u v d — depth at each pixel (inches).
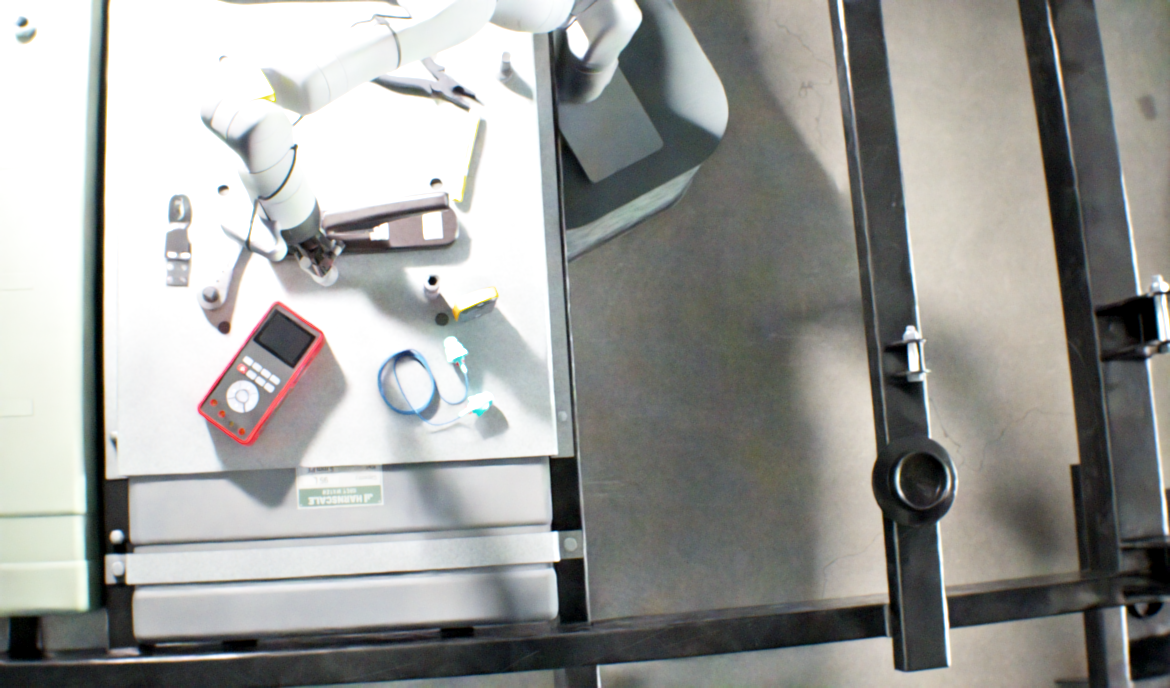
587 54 72.69
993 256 98.18
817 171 96.91
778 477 92.28
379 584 65.00
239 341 65.58
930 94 99.72
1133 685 89.04
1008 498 94.95
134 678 61.09
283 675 62.41
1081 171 75.12
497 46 70.78
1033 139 100.62
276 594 63.96
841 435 93.61
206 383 64.92
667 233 94.08
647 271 93.33
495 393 67.42
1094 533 74.11
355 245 66.68
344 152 68.26
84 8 67.50
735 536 91.02
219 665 61.95
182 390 64.64
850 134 71.35
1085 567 90.87
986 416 95.78
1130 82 103.26
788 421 93.13
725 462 91.83
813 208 96.33
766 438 92.63
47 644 81.96
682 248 94.07
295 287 66.57
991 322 97.18
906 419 68.29
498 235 68.92
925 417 68.50
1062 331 98.10
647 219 93.06
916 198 97.92
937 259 97.32
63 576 62.24
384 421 66.17
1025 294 98.09
